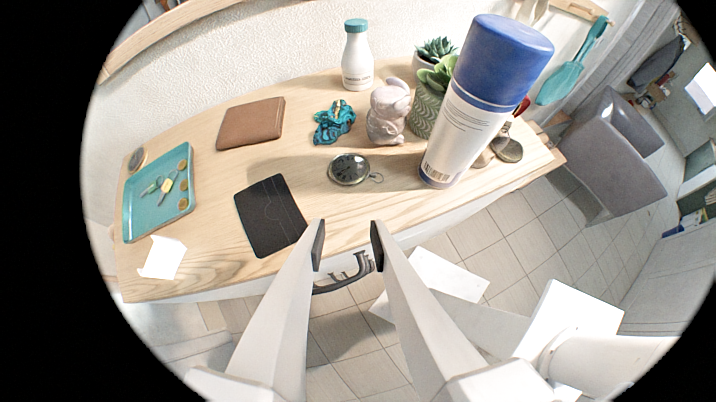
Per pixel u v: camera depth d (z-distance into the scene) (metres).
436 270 1.075
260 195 0.241
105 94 0.110
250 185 0.249
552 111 1.204
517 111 0.308
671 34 0.714
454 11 0.366
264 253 0.207
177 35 0.159
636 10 0.414
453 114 0.164
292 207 0.242
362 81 0.333
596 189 1.069
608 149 0.878
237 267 0.196
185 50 0.191
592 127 0.893
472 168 0.302
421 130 0.304
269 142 0.285
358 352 0.808
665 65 0.863
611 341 0.121
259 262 0.205
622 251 1.225
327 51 0.355
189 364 0.289
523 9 0.351
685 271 0.612
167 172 0.230
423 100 0.257
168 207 0.205
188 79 0.238
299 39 0.304
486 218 1.267
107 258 0.220
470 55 0.118
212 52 0.230
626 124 1.056
